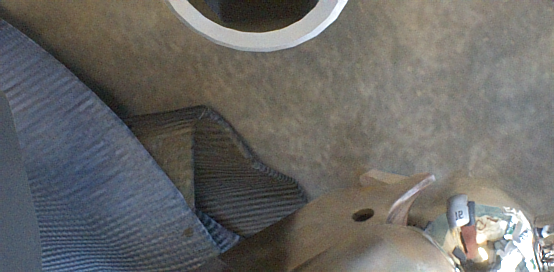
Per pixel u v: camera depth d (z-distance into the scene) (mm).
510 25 215
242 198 230
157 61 225
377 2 216
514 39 216
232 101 227
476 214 200
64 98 208
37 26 225
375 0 216
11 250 138
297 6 179
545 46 216
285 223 218
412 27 217
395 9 216
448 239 200
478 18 215
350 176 231
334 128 227
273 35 178
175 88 227
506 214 200
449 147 226
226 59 224
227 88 226
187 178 212
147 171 210
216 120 213
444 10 215
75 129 208
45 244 221
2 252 135
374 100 224
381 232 201
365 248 198
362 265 196
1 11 225
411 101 223
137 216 213
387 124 225
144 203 212
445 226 201
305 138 229
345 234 211
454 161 227
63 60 228
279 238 215
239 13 180
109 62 227
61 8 223
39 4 223
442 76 220
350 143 228
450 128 224
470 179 205
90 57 227
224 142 215
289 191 228
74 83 209
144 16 222
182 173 212
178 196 212
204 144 217
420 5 215
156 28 223
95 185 210
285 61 223
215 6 178
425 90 222
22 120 206
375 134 227
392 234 200
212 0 179
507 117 222
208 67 225
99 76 228
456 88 221
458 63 219
